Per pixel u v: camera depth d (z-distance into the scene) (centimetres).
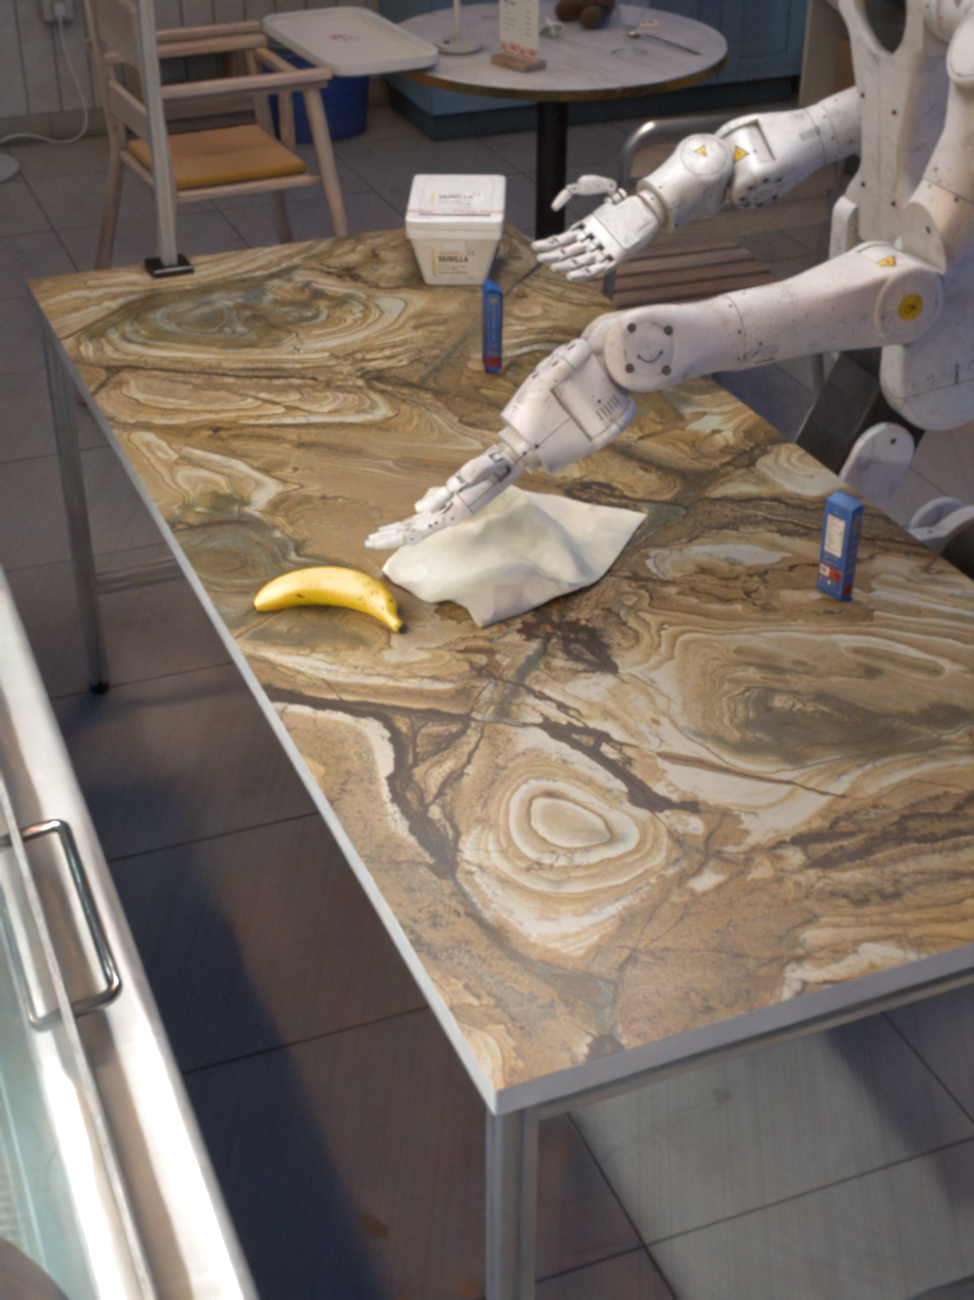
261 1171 216.6
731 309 187.7
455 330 251.7
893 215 215.4
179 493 210.5
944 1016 238.9
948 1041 235.0
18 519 354.2
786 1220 210.6
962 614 188.0
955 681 177.4
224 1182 215.2
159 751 288.8
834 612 188.3
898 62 204.4
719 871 152.9
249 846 268.7
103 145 556.9
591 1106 225.4
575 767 165.3
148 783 281.7
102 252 379.2
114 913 146.3
